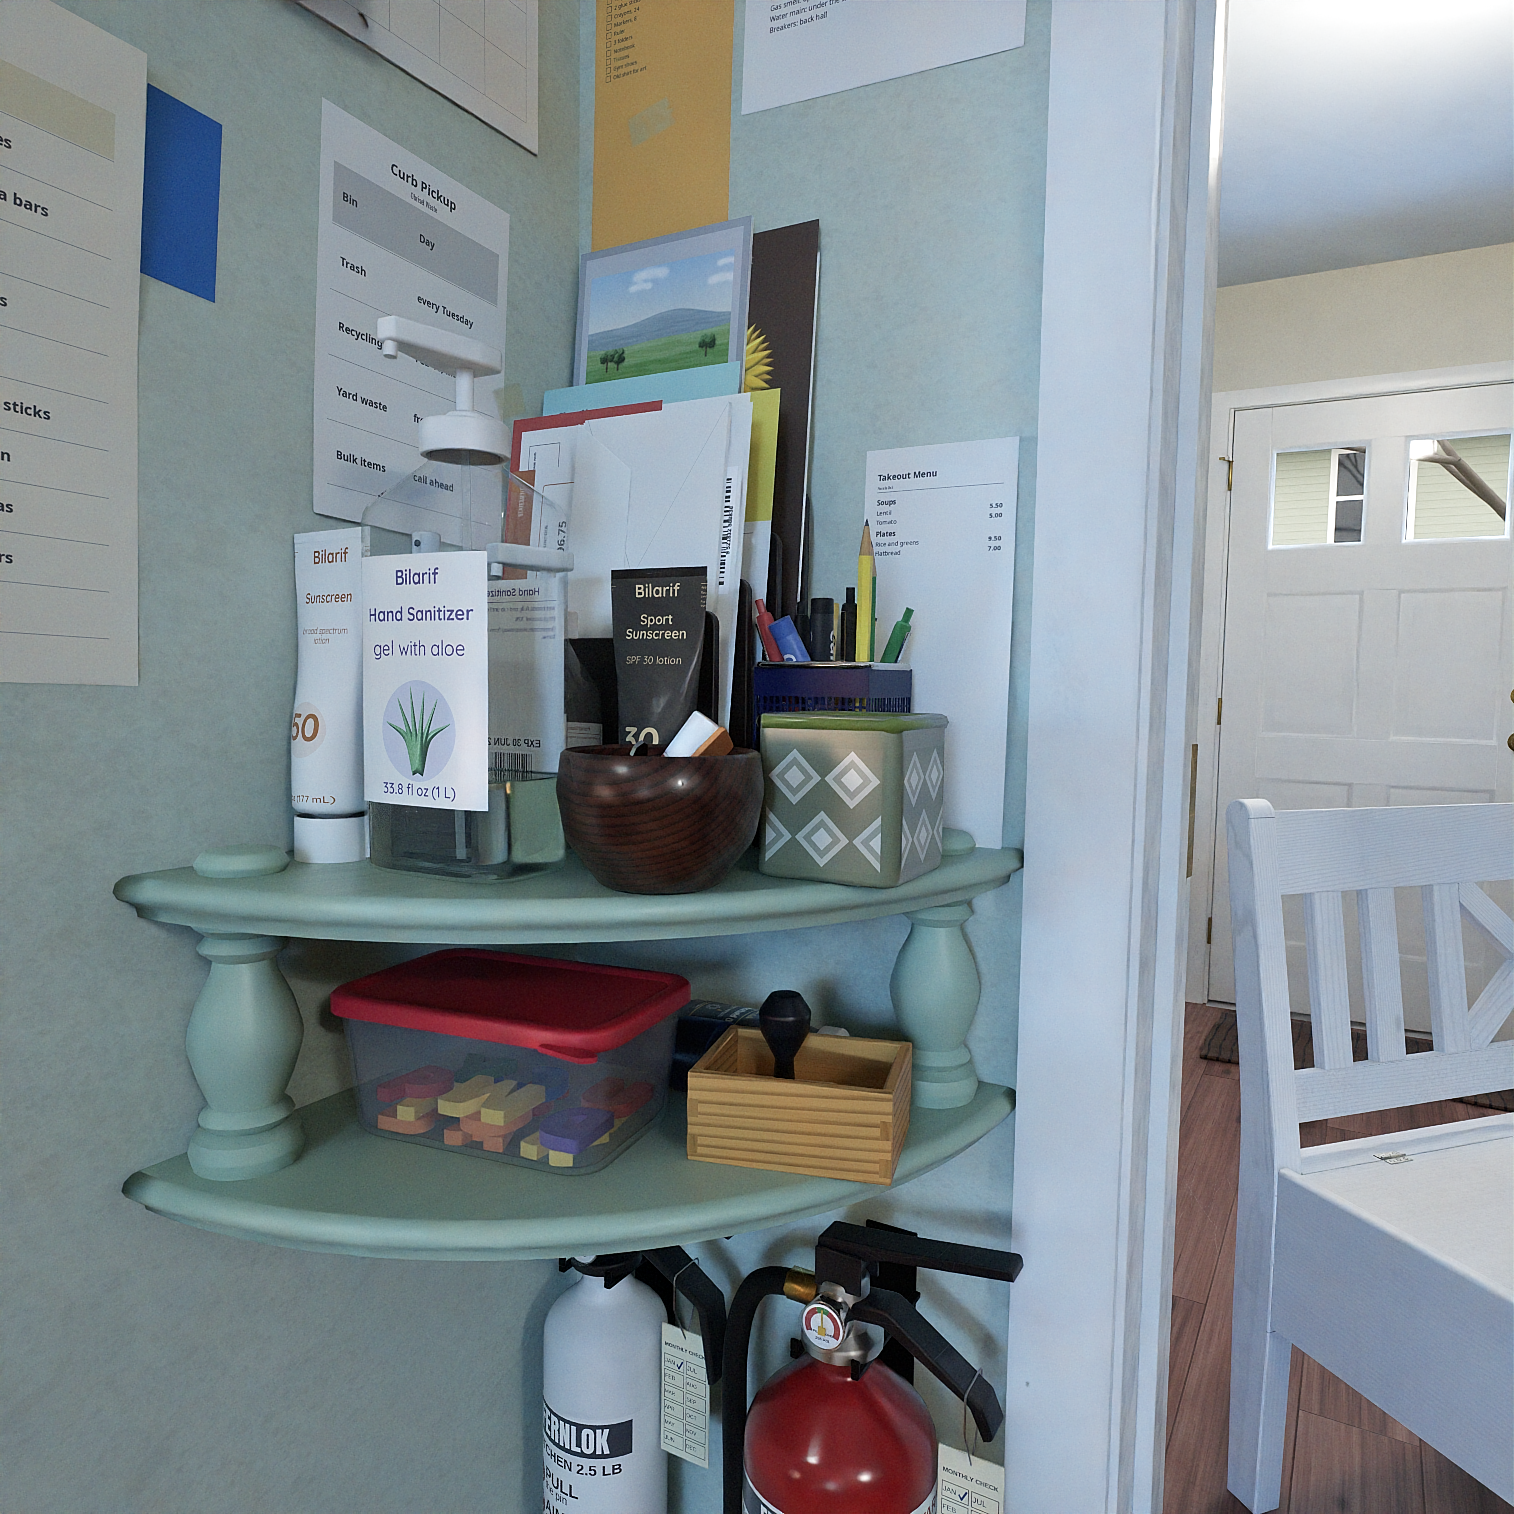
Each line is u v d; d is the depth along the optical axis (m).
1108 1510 0.605
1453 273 3.258
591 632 0.628
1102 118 0.550
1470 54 2.246
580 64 0.730
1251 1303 1.424
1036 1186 0.598
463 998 0.533
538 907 0.445
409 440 0.618
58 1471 0.476
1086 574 0.567
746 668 0.593
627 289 0.708
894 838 0.478
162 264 0.489
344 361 0.577
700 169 0.688
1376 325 3.365
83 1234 0.480
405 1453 0.654
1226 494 3.605
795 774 0.496
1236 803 1.441
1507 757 3.259
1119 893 0.571
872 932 0.658
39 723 0.454
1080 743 0.573
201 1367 0.533
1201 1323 1.853
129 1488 0.504
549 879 0.494
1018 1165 0.604
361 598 0.520
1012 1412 0.613
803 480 0.642
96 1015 0.480
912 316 0.624
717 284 0.673
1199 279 0.593
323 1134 0.542
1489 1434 1.120
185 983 0.516
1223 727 3.649
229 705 0.529
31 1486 0.466
